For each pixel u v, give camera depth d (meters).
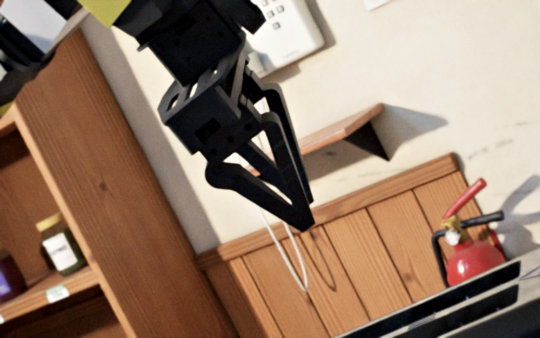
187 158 2.393
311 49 2.116
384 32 2.073
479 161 2.065
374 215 2.206
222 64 0.647
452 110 2.058
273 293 2.392
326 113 2.191
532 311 0.675
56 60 2.327
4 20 0.711
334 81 2.159
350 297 2.299
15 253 2.736
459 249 2.029
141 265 2.323
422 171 2.110
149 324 2.284
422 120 2.095
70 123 2.300
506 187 2.056
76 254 2.356
